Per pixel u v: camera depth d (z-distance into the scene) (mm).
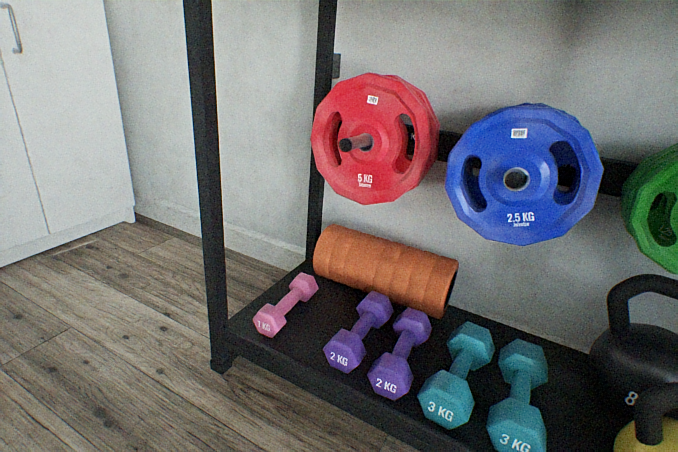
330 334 859
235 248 1376
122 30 1294
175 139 1354
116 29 1307
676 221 577
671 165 559
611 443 662
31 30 1056
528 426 594
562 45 732
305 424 787
